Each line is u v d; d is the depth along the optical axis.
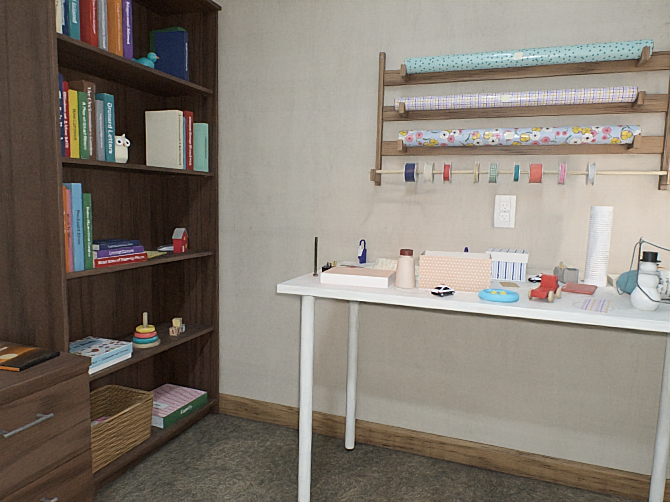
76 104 1.439
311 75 1.922
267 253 2.075
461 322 1.814
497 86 1.685
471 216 1.761
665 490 1.620
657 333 1.591
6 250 1.463
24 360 1.259
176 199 2.170
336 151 1.918
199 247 2.153
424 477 1.756
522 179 1.688
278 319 2.090
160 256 1.882
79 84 1.472
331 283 1.407
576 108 1.590
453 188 1.774
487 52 1.613
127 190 1.971
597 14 1.558
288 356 2.091
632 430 1.647
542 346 1.721
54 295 1.411
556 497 1.656
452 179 1.771
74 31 1.416
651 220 1.564
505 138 1.611
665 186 1.516
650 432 1.629
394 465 1.830
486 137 1.630
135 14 1.949
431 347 1.864
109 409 1.914
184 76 1.883
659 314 1.117
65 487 1.300
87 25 1.480
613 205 1.598
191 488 1.653
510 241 1.723
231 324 2.178
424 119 1.769
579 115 1.606
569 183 1.637
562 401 1.717
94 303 1.851
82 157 1.463
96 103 1.509
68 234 1.451
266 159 2.030
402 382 1.920
